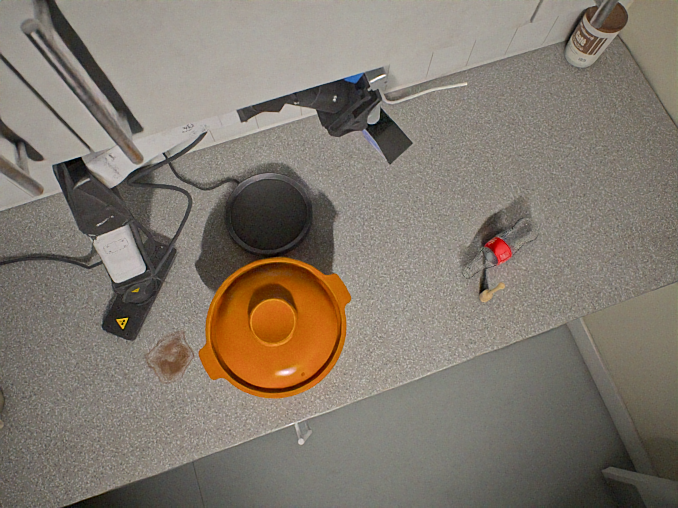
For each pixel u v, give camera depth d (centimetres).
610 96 110.8
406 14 44.4
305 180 104.1
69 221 101.0
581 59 110.3
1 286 96.9
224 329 80.0
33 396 90.8
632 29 114.3
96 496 168.2
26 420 89.5
